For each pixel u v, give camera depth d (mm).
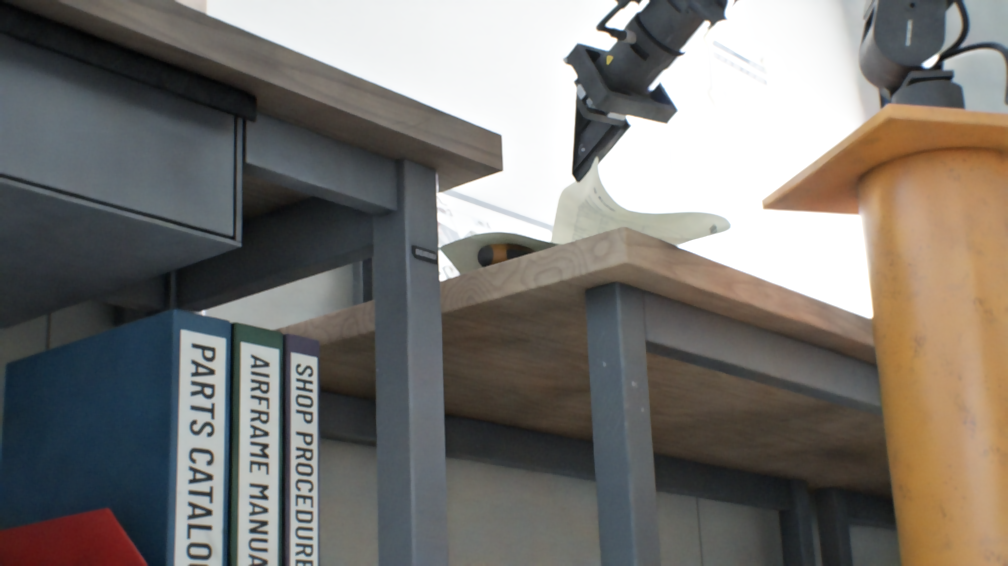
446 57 2220
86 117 1141
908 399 1251
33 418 1337
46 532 1223
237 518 1237
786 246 2898
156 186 1177
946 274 1252
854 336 1650
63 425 1305
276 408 1294
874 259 1307
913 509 1234
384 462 1339
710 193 2722
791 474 2528
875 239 1306
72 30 1114
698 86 2772
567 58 1419
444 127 1387
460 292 1471
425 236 1396
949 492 1210
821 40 3211
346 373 1711
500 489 2103
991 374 1224
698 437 2175
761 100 2945
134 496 1220
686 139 2699
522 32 2382
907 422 1249
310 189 1326
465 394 1841
